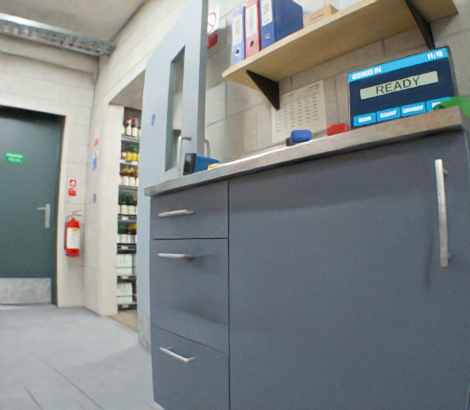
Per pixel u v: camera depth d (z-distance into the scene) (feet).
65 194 11.416
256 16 4.370
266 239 2.576
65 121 11.547
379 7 3.076
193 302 3.241
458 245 1.545
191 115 5.411
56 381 4.763
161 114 6.716
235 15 4.729
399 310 1.757
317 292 2.192
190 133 5.394
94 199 10.854
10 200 10.622
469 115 2.045
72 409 3.907
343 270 2.060
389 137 1.797
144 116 7.792
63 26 10.228
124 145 11.944
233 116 5.735
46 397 4.138
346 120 4.061
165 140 6.391
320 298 2.170
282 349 2.371
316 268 2.215
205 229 3.164
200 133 5.218
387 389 1.742
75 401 4.160
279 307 2.428
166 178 6.197
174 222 3.588
